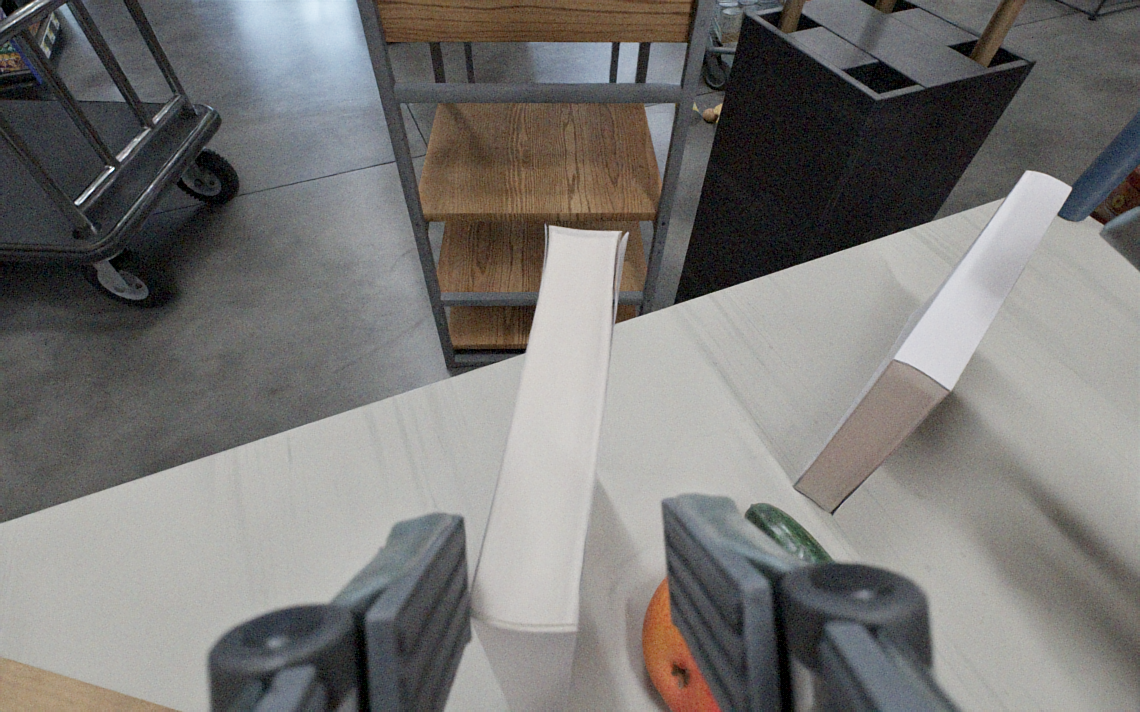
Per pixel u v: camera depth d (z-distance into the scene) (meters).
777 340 0.410
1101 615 0.295
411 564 0.083
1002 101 0.729
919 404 0.243
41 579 0.301
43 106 1.684
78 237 1.311
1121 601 0.299
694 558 0.087
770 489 0.337
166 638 0.284
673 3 0.814
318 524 0.321
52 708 0.263
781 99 0.764
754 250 0.918
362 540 0.316
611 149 1.244
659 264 1.181
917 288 0.445
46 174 1.204
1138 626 0.292
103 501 0.328
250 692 0.053
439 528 0.100
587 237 0.195
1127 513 0.330
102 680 0.272
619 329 0.415
